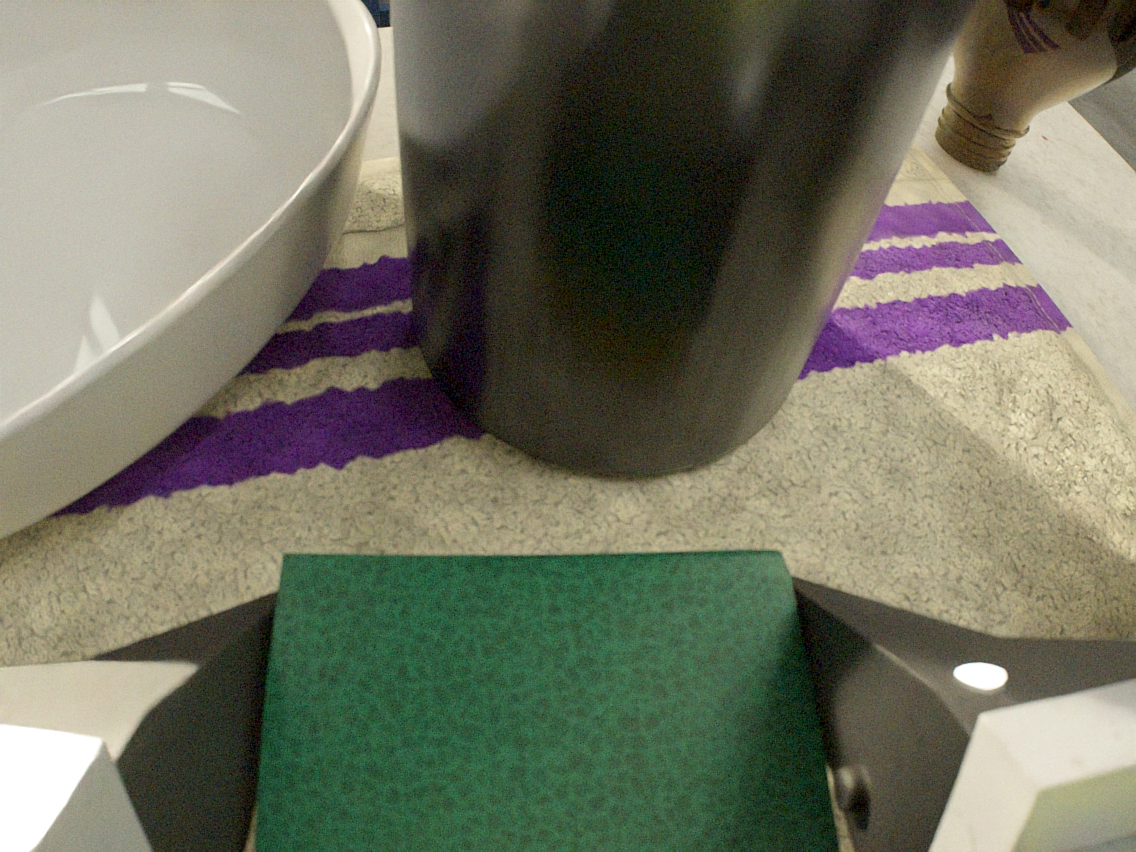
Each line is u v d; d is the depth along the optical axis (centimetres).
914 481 15.6
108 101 20.6
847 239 10.8
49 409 9.0
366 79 14.5
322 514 13.7
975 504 15.4
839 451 15.8
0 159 18.6
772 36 7.2
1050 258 22.1
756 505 14.8
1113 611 14.0
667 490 14.8
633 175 8.8
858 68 7.7
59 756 5.3
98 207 17.4
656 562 11.2
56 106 20.3
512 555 11.1
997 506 15.4
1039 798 5.1
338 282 17.2
